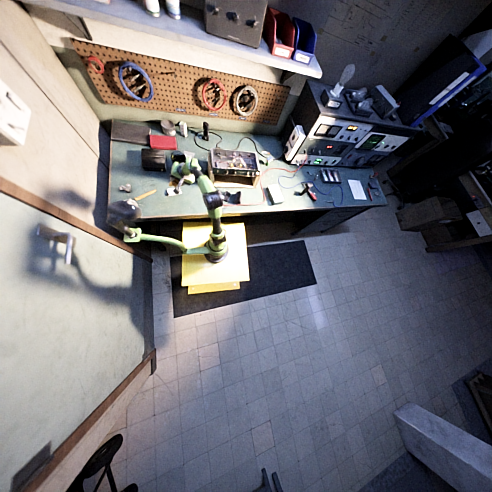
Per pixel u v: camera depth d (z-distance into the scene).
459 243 2.339
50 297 0.529
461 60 0.834
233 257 1.054
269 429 1.390
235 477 1.241
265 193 1.090
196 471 1.195
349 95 0.980
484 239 2.126
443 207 2.500
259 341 1.584
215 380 1.394
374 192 1.406
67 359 0.561
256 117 1.109
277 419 1.427
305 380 1.587
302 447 1.414
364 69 0.973
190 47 0.747
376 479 1.490
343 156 1.258
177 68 0.794
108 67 0.745
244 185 1.048
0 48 0.479
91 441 0.620
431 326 2.233
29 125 0.536
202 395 1.340
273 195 1.051
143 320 1.199
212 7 0.552
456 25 0.858
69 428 0.536
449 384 2.021
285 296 1.799
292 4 0.685
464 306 2.541
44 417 0.467
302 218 1.867
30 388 0.442
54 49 0.677
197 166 0.585
